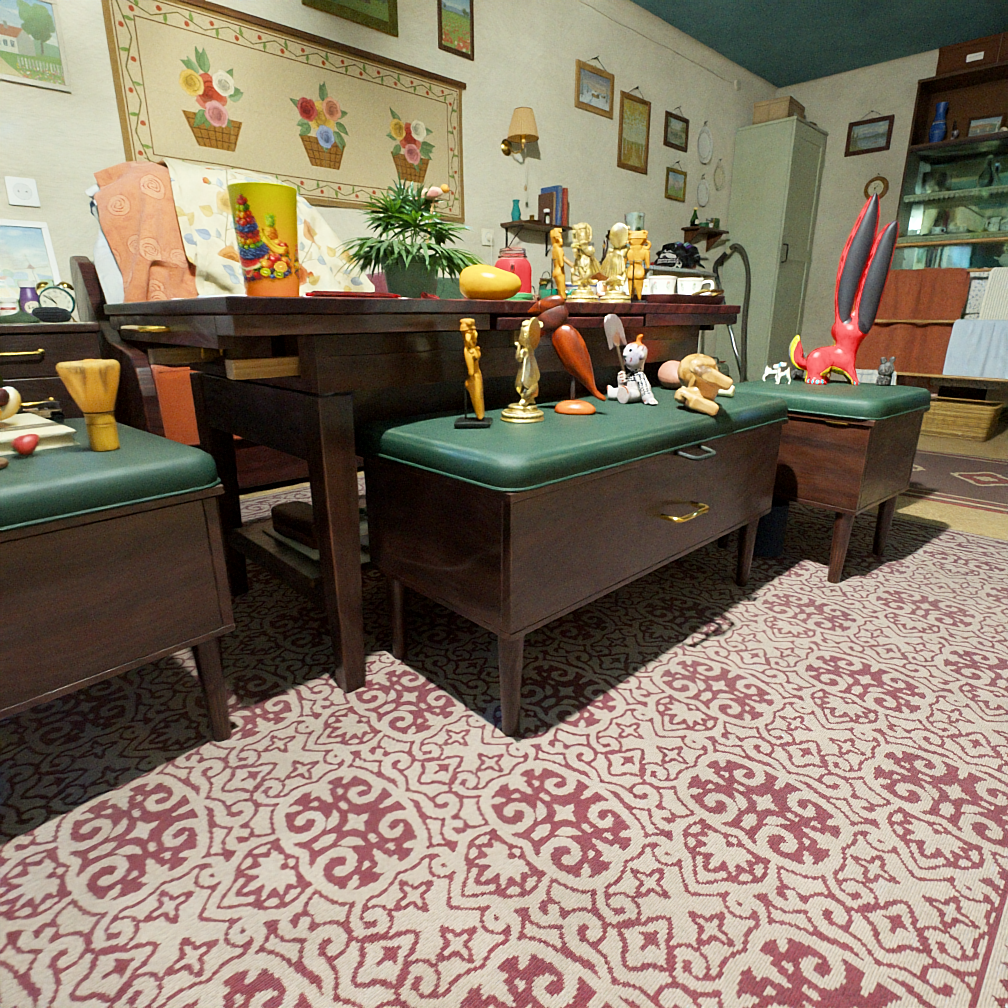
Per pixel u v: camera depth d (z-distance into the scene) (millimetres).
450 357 939
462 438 805
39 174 1966
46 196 1991
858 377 3111
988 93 4058
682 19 3807
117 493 658
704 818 717
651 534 964
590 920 596
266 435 968
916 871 645
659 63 3942
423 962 557
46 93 1933
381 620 1186
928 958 556
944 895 618
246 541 1156
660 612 1216
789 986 535
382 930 586
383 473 920
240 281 1782
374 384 857
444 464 783
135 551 695
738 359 4920
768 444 1203
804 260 4981
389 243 1134
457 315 889
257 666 1031
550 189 3407
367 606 1243
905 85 4394
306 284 1944
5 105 1873
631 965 554
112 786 766
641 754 823
